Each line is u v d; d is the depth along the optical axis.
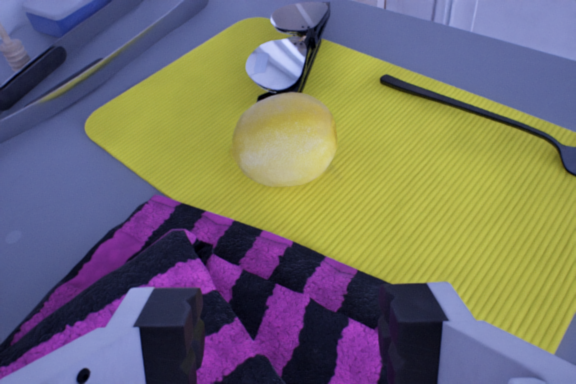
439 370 0.086
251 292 0.238
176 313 0.088
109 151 0.349
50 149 0.364
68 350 0.076
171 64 0.422
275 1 0.493
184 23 0.480
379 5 1.544
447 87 0.359
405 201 0.288
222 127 0.355
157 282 0.230
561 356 0.220
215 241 0.277
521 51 0.388
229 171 0.321
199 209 0.295
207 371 0.202
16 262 0.292
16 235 0.307
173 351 0.086
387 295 0.095
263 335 0.225
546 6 1.240
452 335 0.082
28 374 0.070
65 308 0.223
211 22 0.476
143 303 0.092
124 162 0.339
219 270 0.246
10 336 0.240
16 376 0.069
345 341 0.215
